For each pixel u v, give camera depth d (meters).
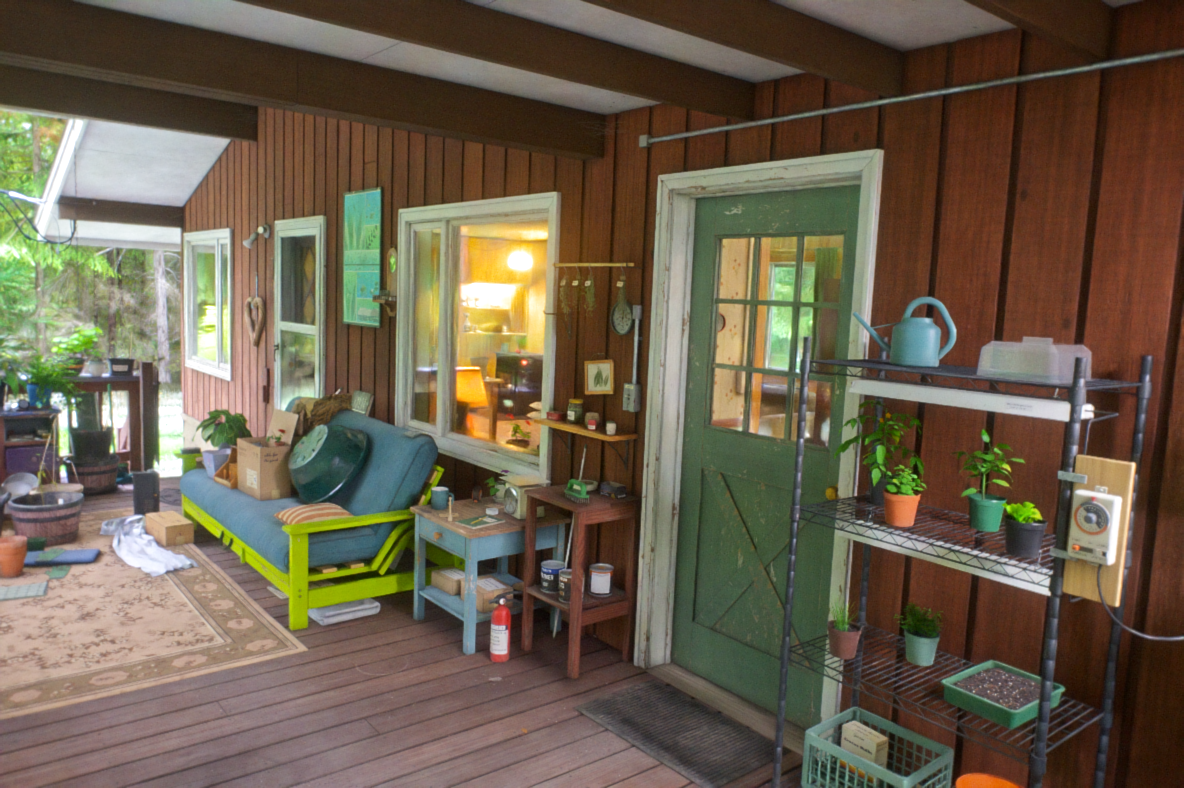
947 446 2.661
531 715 3.318
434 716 3.277
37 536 5.054
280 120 7.078
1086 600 2.363
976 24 2.441
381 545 4.311
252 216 7.720
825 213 3.113
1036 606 2.468
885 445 2.637
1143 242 2.222
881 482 2.613
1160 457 2.221
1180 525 2.183
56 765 2.842
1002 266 2.519
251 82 2.917
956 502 2.645
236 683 3.476
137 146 7.971
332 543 4.154
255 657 3.709
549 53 2.618
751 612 3.477
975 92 2.551
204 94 2.937
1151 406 2.222
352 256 6.026
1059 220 2.381
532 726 3.234
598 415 3.900
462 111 3.423
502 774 2.902
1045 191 2.407
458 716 3.285
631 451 3.819
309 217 6.583
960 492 2.634
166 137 7.873
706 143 3.398
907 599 2.799
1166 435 2.209
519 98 3.580
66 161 8.028
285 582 4.069
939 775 2.537
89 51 2.618
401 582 4.361
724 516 3.572
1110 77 2.277
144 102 6.959
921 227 2.701
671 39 2.707
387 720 3.231
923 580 2.741
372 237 5.762
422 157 5.215
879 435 2.559
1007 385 2.510
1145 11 2.199
